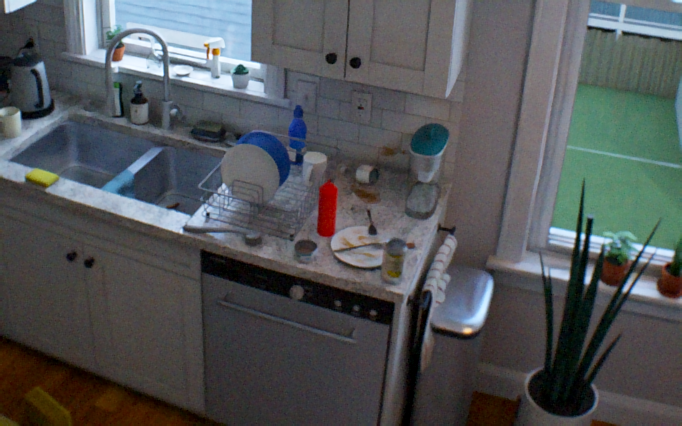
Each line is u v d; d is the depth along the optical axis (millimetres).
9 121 2761
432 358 2375
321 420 2352
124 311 2567
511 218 2569
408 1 2160
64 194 2462
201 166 2845
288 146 2704
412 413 2516
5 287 2776
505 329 2723
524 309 2670
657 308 2457
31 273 2700
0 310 2836
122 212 2385
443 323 2325
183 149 2858
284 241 2279
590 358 2156
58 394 2743
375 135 2680
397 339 2158
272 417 2430
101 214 2403
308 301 2218
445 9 2118
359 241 2279
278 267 2194
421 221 2394
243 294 2308
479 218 2633
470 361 2355
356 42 2247
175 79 2908
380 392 2227
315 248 2223
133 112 2920
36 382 2791
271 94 2787
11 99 2954
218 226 2339
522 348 2720
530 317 2670
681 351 2485
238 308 2253
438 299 2404
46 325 2763
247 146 2399
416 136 2405
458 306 2376
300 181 2603
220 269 2308
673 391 2538
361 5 2208
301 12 2295
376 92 2631
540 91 2407
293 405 2377
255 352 2365
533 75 2401
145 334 2563
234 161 2434
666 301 2403
